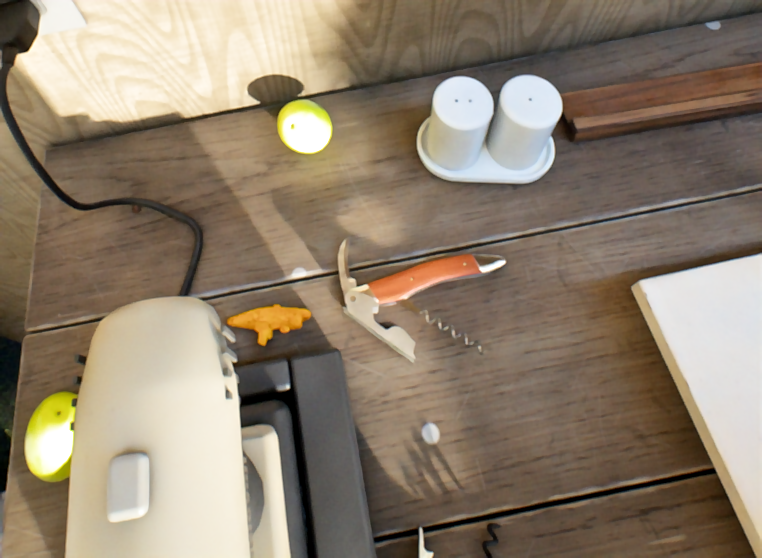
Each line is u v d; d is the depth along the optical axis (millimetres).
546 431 413
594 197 502
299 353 455
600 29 579
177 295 488
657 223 484
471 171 515
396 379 439
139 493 207
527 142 468
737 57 564
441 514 393
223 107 581
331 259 493
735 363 373
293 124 513
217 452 231
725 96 518
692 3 568
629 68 568
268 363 409
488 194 512
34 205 684
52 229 531
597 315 450
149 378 237
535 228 492
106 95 533
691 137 523
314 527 357
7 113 378
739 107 514
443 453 411
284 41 512
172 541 208
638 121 514
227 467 231
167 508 213
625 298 455
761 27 580
